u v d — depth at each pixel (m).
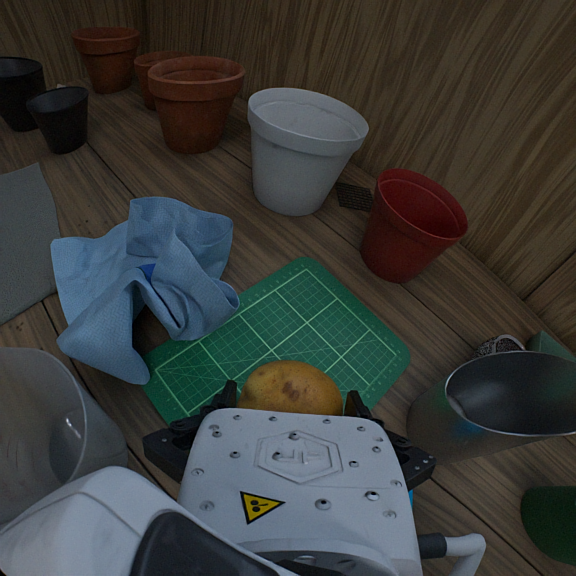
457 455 0.225
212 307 0.242
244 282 0.350
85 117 0.414
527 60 0.272
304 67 0.496
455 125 0.386
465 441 0.207
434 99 0.385
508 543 0.225
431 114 0.402
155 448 0.147
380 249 0.361
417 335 0.355
